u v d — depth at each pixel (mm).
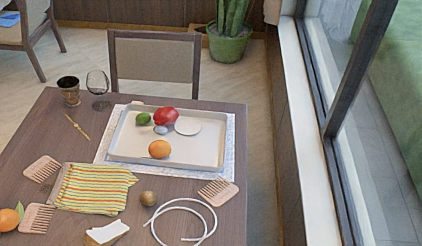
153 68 2029
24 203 1259
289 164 1762
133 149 1455
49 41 3353
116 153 1440
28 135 1535
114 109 1655
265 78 2830
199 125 1545
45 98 1733
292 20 2600
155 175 1352
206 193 1280
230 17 2749
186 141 1484
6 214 1152
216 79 2837
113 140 1454
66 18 3502
